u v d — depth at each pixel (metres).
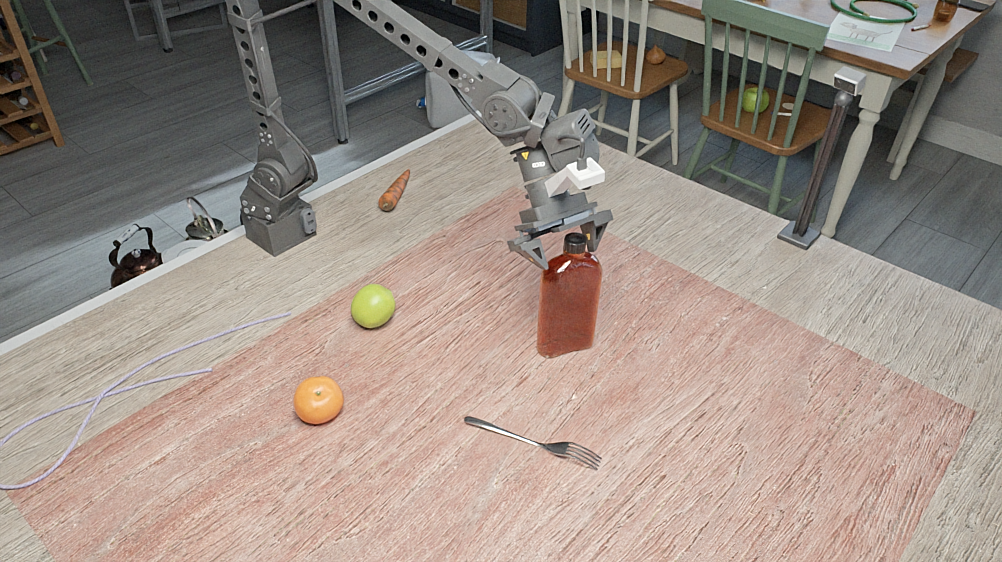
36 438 1.043
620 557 0.918
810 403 1.114
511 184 1.568
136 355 1.169
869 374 1.162
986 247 2.838
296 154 1.287
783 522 0.959
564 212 1.049
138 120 3.499
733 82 3.922
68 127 3.438
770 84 3.865
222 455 1.025
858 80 1.212
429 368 1.157
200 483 0.990
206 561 0.905
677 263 1.371
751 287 1.321
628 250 1.397
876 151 3.387
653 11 2.802
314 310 1.255
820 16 2.582
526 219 1.073
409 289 1.301
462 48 3.670
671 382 1.142
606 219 1.074
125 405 1.091
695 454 1.039
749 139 2.548
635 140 2.910
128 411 1.083
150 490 0.980
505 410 1.095
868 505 0.981
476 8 4.262
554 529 0.946
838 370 1.168
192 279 1.313
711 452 1.042
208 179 3.116
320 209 1.486
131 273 2.423
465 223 1.455
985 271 2.725
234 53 4.103
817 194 1.365
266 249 1.372
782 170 2.552
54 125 3.242
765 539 0.940
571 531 0.944
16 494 0.972
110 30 4.323
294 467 1.012
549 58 4.120
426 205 1.503
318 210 1.483
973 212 3.020
